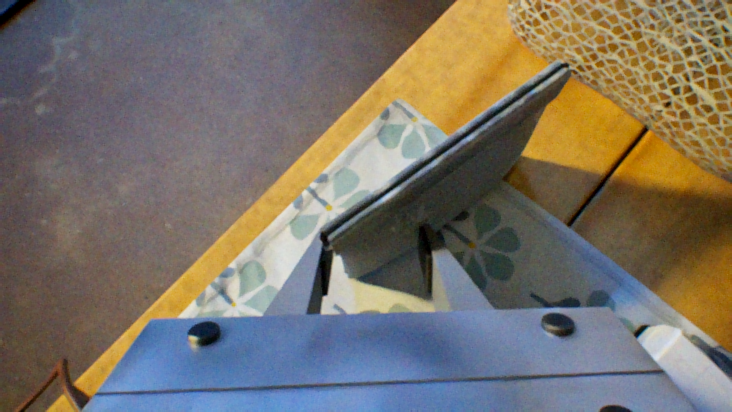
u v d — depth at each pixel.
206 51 1.291
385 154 0.259
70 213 1.171
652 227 0.242
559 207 0.247
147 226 1.153
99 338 1.080
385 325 0.098
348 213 0.162
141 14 1.336
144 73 1.279
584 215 0.246
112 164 1.205
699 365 0.186
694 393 0.183
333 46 1.278
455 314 0.101
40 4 1.362
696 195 0.246
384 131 0.263
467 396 0.079
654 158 0.253
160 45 1.303
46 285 1.121
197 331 0.094
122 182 1.189
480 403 0.077
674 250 0.238
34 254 1.144
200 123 1.228
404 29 1.284
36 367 1.067
